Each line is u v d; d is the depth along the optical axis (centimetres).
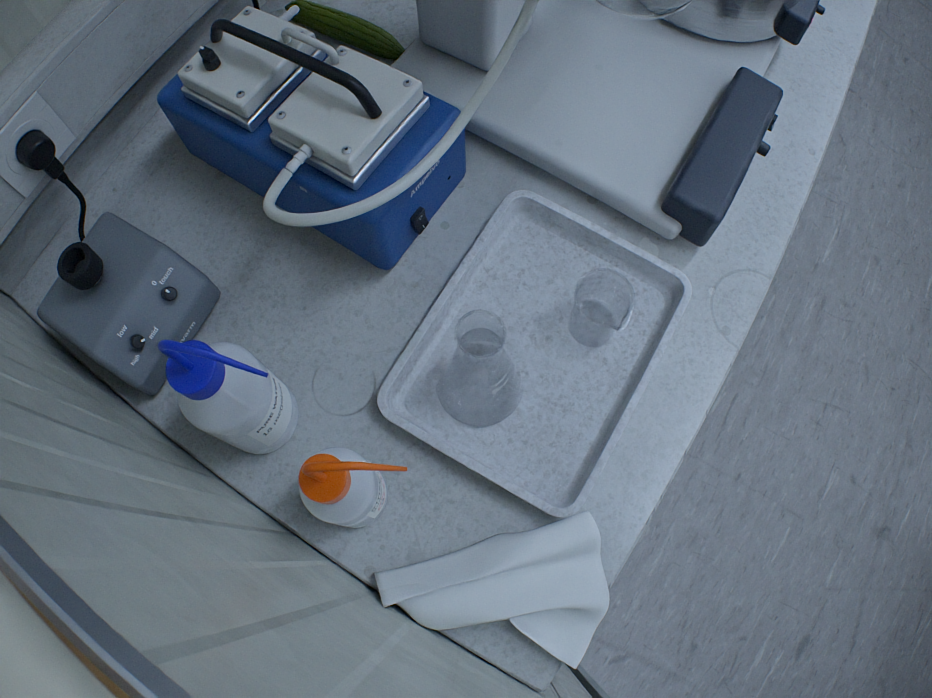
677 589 141.3
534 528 58.6
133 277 56.4
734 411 153.1
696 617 139.3
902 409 152.6
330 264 66.1
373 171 54.9
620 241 63.4
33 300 65.4
